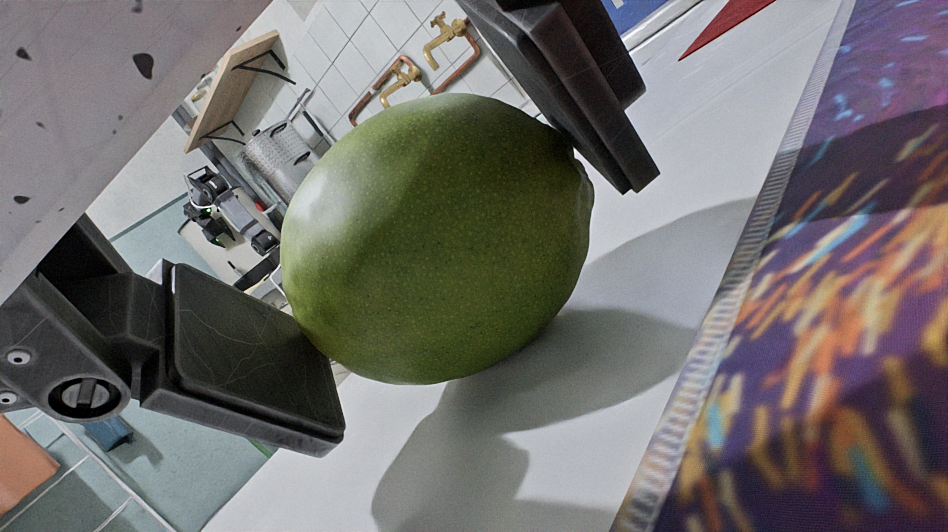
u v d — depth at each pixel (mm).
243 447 2710
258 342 109
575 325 111
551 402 93
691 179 136
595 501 66
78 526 2263
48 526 2208
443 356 102
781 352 60
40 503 2213
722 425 57
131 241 2660
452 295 93
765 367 60
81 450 2336
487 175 91
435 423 117
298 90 2295
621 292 110
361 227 93
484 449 95
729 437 55
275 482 157
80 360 79
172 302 98
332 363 2164
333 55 2066
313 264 99
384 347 102
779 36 198
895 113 86
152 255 2698
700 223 112
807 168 91
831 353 55
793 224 80
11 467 1826
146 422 2502
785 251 75
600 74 78
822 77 121
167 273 105
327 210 98
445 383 133
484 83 1775
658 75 309
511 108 104
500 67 1708
